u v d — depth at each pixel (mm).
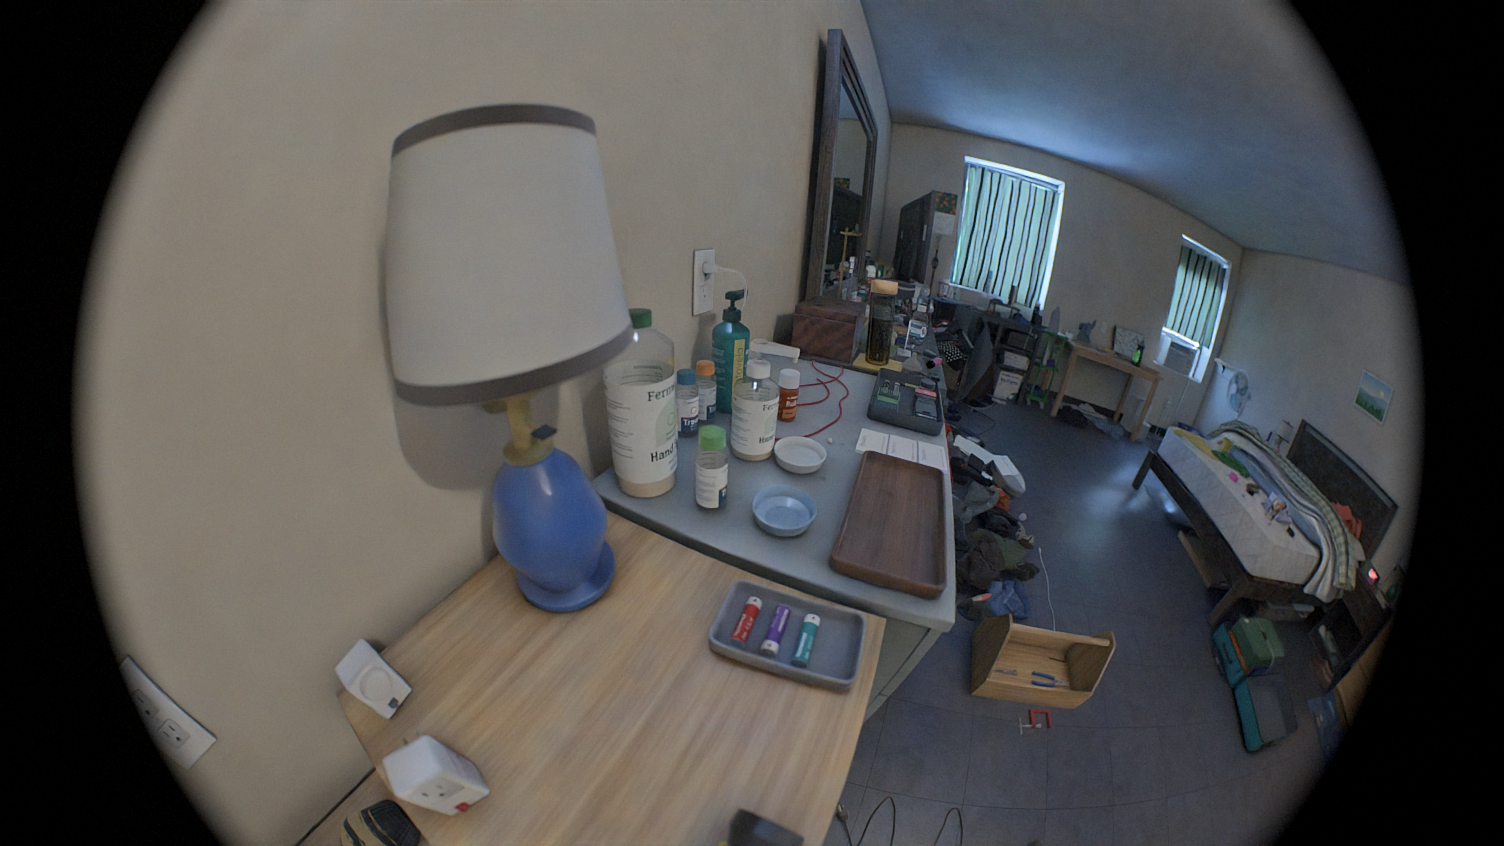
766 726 226
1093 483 1953
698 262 611
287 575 128
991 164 2814
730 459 551
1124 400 2854
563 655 259
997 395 3223
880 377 891
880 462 553
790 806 169
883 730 820
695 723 225
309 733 102
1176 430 1510
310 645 136
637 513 435
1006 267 3110
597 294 201
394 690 164
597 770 178
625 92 344
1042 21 782
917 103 2347
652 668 264
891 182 3267
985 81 1607
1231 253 1586
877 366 978
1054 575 1299
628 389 387
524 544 255
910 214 2535
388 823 93
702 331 698
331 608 165
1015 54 1159
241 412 97
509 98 226
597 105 319
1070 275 2808
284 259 109
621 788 170
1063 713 731
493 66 195
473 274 144
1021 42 1026
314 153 100
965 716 819
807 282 1176
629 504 446
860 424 676
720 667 271
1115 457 2288
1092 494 1841
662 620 308
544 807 142
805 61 780
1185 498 1283
